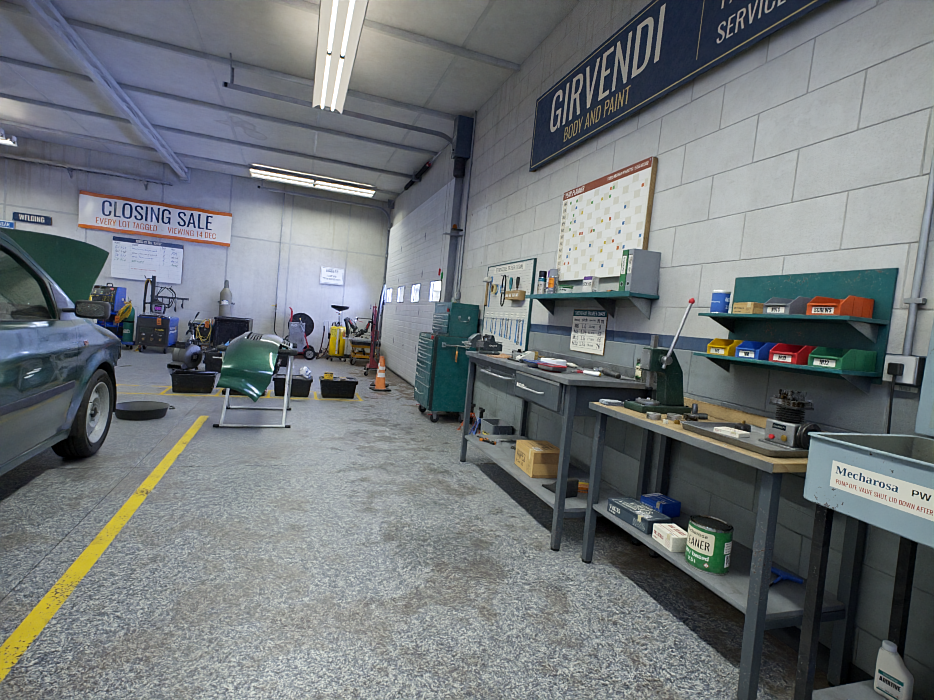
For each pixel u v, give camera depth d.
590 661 1.746
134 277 9.952
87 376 3.108
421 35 4.568
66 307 2.891
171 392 5.697
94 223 9.661
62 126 8.373
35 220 9.388
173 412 4.763
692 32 2.628
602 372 2.924
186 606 1.844
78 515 2.490
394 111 6.323
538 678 1.638
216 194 10.343
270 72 5.534
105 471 3.104
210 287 10.439
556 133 3.967
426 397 5.344
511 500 3.238
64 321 2.839
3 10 4.943
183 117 7.325
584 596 2.162
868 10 1.869
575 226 3.608
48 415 2.723
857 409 1.786
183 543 2.299
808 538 1.919
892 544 1.662
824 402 1.894
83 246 3.622
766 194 2.194
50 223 9.463
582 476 3.171
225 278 10.515
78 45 5.217
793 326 2.017
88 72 5.510
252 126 7.395
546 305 3.866
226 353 4.174
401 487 3.284
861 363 1.700
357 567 2.221
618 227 3.118
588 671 1.695
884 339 1.712
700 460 2.426
